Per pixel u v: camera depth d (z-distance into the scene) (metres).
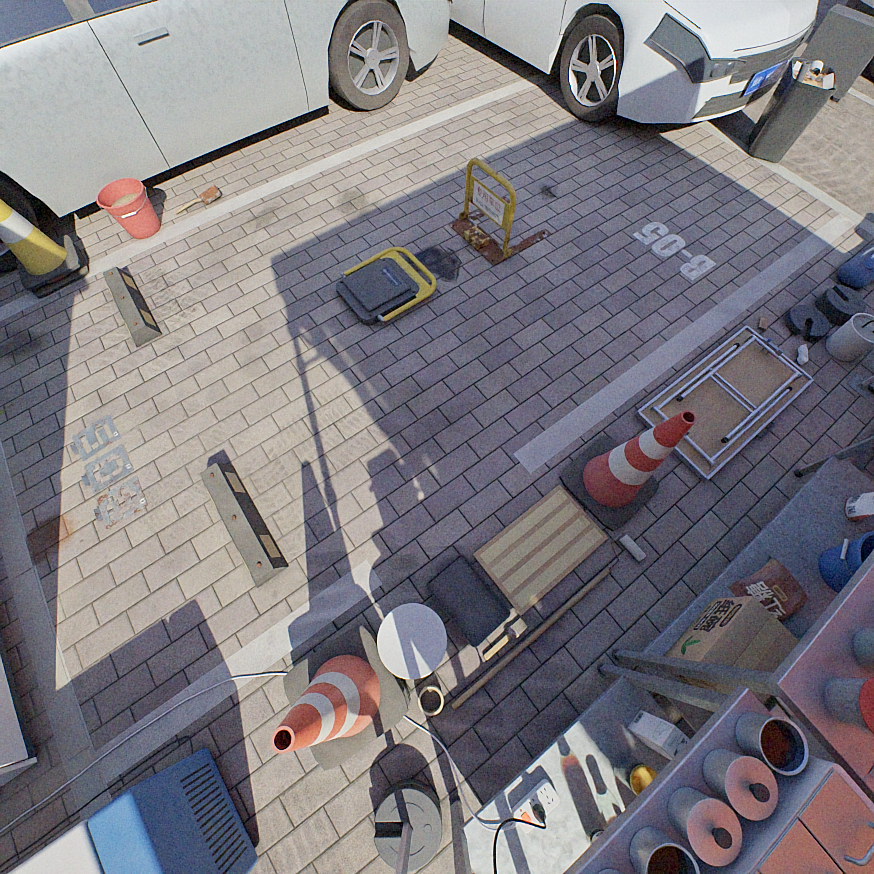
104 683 1.460
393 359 2.058
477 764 1.365
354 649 1.388
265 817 1.300
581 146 2.822
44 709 1.420
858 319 1.968
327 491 1.772
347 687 1.121
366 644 1.395
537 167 2.715
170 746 1.381
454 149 2.800
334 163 2.737
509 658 1.480
